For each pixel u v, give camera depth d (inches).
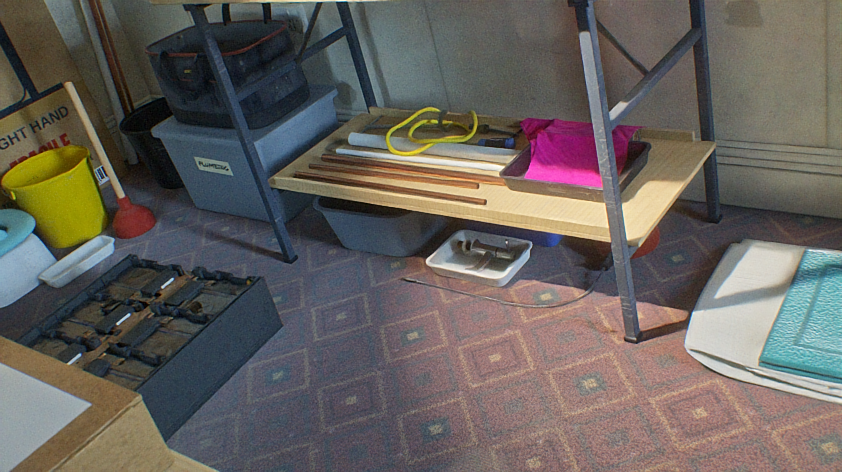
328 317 88.21
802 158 81.76
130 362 79.61
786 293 72.88
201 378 80.20
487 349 78.27
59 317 89.19
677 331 74.60
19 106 118.89
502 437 68.67
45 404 26.53
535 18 90.96
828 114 78.70
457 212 80.70
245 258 102.41
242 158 103.58
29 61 119.44
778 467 60.37
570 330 77.91
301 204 108.81
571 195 77.93
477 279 86.76
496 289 85.78
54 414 25.99
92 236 116.36
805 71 77.77
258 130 103.23
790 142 82.25
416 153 91.53
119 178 131.53
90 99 126.83
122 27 134.86
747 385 67.51
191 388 79.30
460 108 103.83
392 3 101.01
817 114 79.28
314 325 87.56
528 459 66.12
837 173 80.31
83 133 126.44
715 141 86.37
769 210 86.74
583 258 86.93
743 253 80.38
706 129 81.82
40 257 108.18
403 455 69.43
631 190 77.34
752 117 83.07
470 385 74.69
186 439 77.07
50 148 122.79
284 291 94.29
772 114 81.76
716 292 75.83
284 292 94.12
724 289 75.98
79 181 112.56
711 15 79.93
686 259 82.97
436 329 82.47
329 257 98.26
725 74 82.27
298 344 85.42
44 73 121.21
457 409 72.53
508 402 71.87
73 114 125.01
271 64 102.01
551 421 68.95
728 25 79.52
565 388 71.76
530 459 66.08
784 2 75.55
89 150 127.38
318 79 115.48
